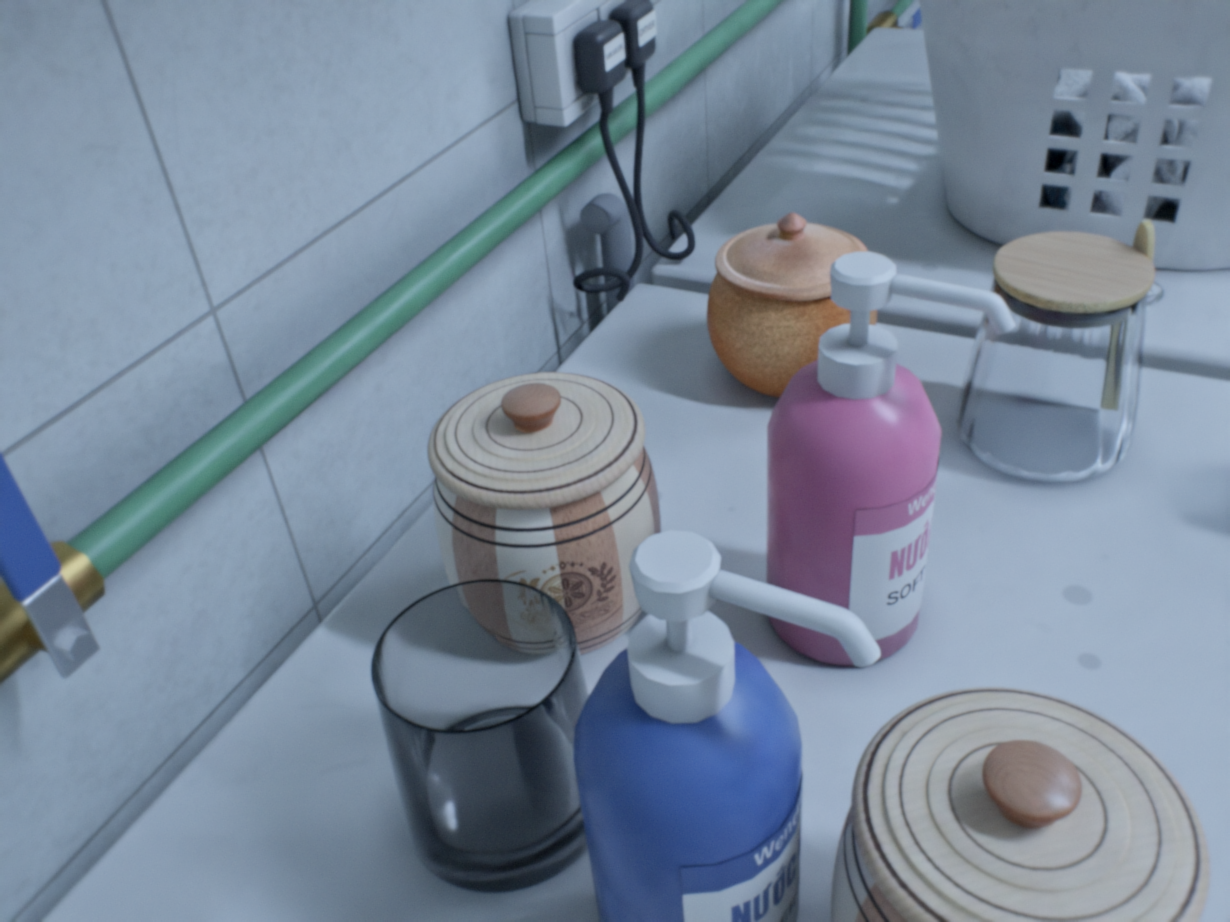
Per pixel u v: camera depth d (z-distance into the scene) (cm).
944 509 61.1
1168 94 70.4
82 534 47.5
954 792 34.1
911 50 119.6
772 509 50.1
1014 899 31.3
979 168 80.6
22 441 46.3
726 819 33.2
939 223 87.7
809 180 95.9
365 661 55.5
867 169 96.8
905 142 100.6
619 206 82.6
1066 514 60.0
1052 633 53.5
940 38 76.5
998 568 57.2
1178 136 77.8
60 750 51.6
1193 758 47.4
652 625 34.1
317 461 63.5
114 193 47.7
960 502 61.4
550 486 48.0
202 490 51.5
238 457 53.0
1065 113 88.7
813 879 44.3
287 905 45.3
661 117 94.4
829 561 48.6
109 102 46.5
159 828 48.7
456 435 51.1
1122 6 67.9
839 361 44.9
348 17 58.0
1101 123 73.5
